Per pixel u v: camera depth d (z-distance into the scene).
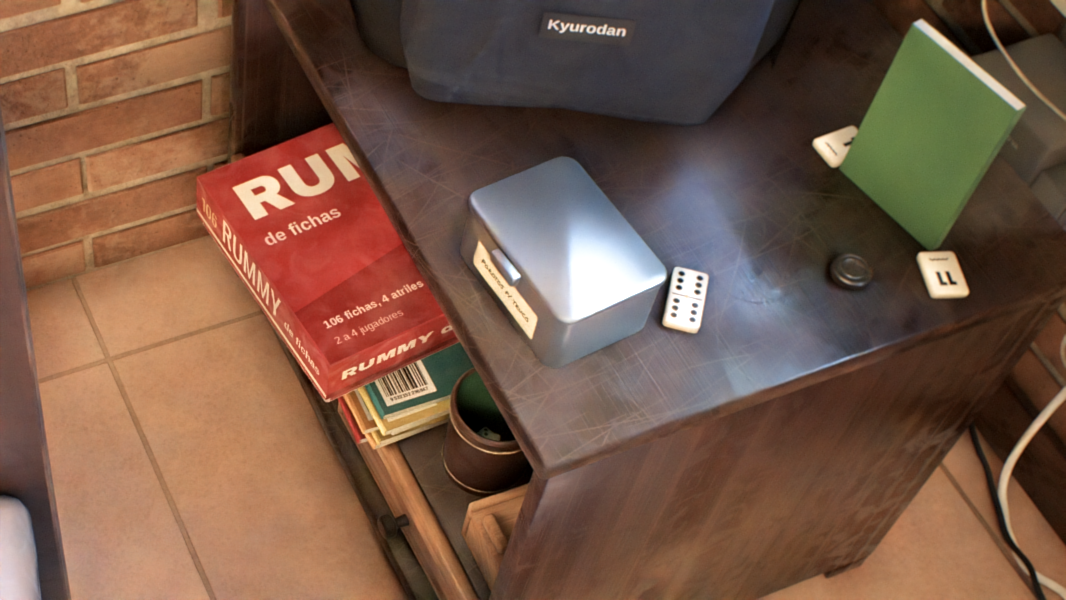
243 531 1.475
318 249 1.309
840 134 1.157
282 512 1.488
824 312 1.075
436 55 1.080
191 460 1.514
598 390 1.032
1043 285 1.097
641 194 1.124
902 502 1.378
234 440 1.528
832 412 1.138
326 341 1.260
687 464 1.108
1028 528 1.517
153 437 1.526
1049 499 1.507
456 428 1.248
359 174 1.355
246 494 1.497
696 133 1.158
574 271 1.009
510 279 1.009
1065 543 1.505
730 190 1.130
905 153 1.085
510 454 1.242
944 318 1.078
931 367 1.144
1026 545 1.507
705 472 1.134
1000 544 1.506
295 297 1.281
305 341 1.273
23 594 0.932
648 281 1.007
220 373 1.569
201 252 1.649
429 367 1.325
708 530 1.236
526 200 1.038
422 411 1.307
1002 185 1.145
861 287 1.084
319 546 1.471
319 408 1.499
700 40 1.045
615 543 1.178
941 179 1.069
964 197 1.059
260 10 1.353
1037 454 1.503
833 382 1.093
